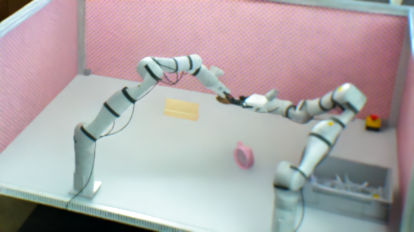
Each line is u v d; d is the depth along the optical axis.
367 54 3.788
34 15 3.690
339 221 3.056
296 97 4.016
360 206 3.061
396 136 3.752
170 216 3.062
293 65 3.954
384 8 3.634
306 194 3.135
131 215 3.069
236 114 3.959
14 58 3.533
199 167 3.434
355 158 3.541
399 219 3.082
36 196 3.219
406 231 2.679
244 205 3.147
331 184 3.314
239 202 3.168
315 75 3.930
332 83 3.912
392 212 3.128
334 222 3.048
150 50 4.239
